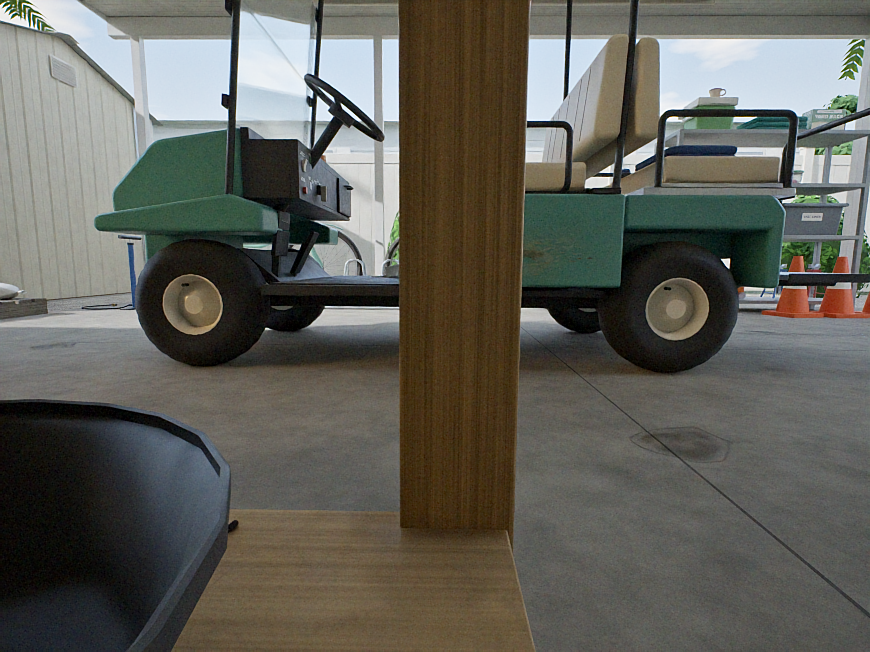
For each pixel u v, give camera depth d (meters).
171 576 0.220
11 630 0.246
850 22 3.981
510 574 0.300
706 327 1.596
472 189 0.318
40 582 0.281
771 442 1.017
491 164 0.316
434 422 0.340
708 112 1.520
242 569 0.303
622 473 0.860
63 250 4.691
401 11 0.304
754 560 0.609
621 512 0.725
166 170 1.669
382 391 1.399
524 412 1.211
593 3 2.505
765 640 0.479
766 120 3.730
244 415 1.170
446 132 0.314
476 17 0.304
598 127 1.598
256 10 3.967
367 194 6.326
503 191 0.318
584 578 0.571
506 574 0.300
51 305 4.029
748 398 1.355
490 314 0.329
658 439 1.030
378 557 0.316
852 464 0.907
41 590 0.276
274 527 0.351
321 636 0.249
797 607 0.525
